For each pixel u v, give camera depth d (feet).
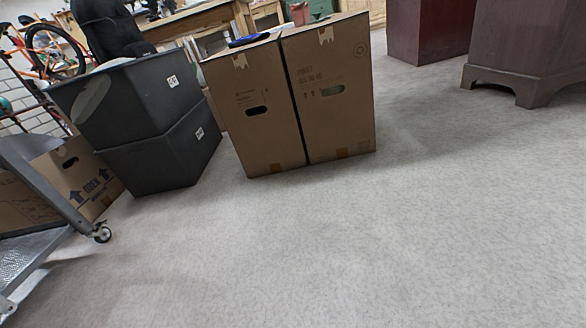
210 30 13.028
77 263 3.026
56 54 9.709
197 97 4.572
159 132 3.349
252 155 3.375
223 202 3.285
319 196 2.856
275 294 1.981
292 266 2.158
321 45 2.576
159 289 2.342
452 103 3.885
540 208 1.987
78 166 3.718
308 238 2.375
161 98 3.474
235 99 2.917
